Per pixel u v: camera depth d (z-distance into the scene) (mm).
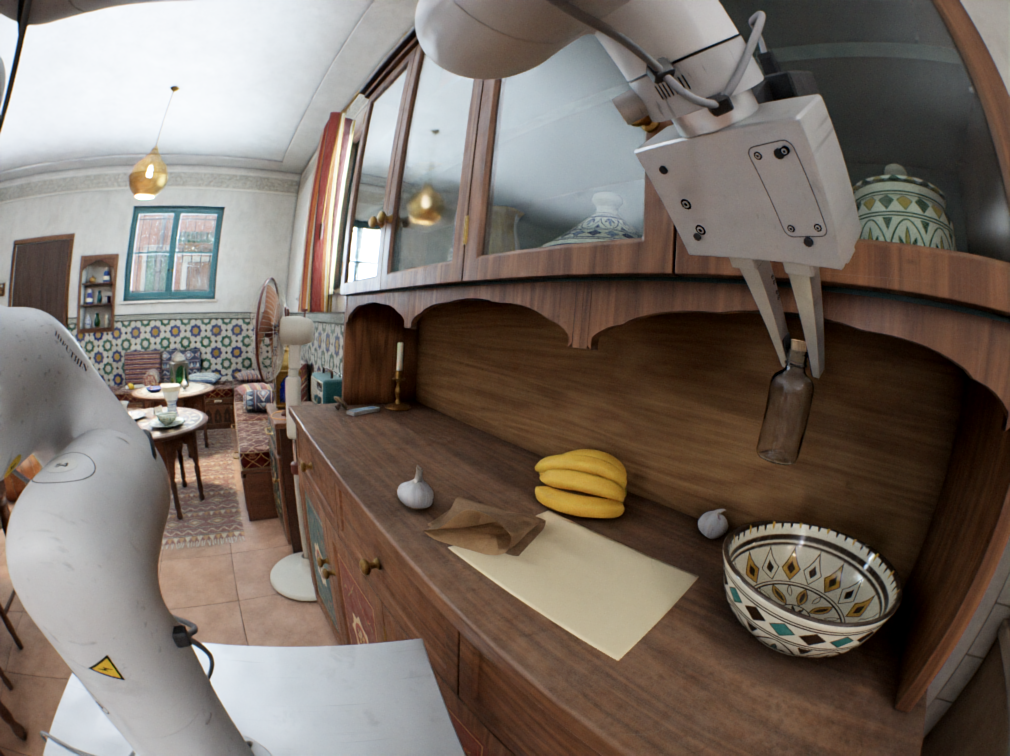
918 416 353
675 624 375
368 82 1035
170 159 2745
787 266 208
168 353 3303
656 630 367
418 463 836
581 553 531
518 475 820
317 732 261
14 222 1523
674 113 161
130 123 1787
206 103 1984
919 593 265
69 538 85
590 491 639
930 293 177
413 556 489
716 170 187
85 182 2156
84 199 2219
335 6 1315
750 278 250
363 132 1112
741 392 583
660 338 698
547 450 942
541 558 514
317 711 288
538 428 963
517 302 580
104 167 2280
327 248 2178
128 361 2981
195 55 1346
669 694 274
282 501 1663
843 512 443
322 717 282
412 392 1455
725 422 607
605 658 328
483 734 416
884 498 391
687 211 234
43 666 402
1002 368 135
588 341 482
